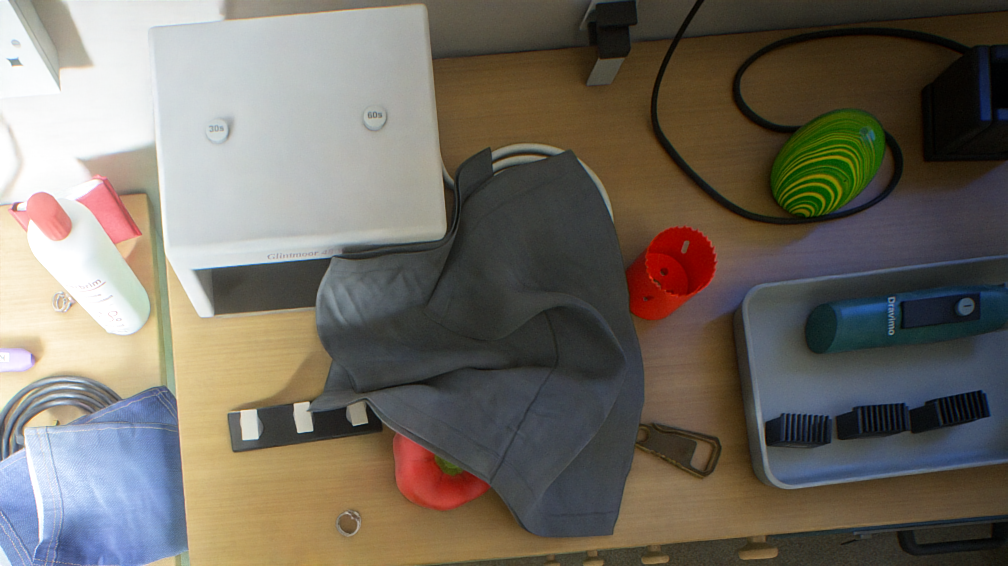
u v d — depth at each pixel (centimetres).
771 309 46.7
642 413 47.1
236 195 37.9
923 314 43.3
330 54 38.1
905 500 46.9
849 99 47.6
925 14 48.2
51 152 54.9
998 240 47.3
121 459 57.7
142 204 60.7
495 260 41.5
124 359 60.3
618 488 46.5
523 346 46.9
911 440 46.5
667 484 46.9
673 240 44.9
